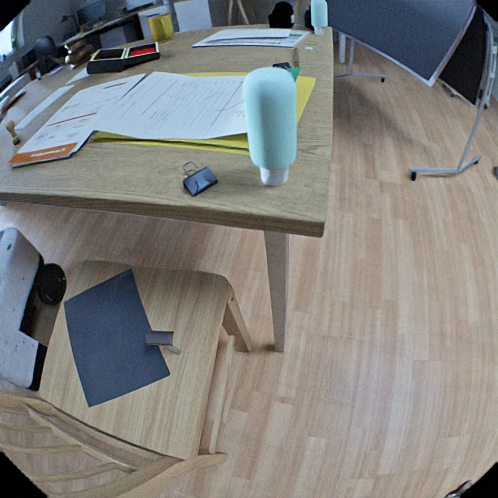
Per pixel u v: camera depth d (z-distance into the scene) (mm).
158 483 269
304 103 389
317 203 281
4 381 821
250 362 892
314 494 601
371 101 1788
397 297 967
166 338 411
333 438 715
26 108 674
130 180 331
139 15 2346
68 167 373
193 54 611
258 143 248
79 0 2337
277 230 294
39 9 1739
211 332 509
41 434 698
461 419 646
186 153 349
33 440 666
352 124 1612
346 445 694
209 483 651
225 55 575
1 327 656
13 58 1947
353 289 1007
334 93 1870
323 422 752
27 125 552
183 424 411
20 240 822
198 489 636
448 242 1074
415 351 840
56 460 632
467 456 527
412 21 808
